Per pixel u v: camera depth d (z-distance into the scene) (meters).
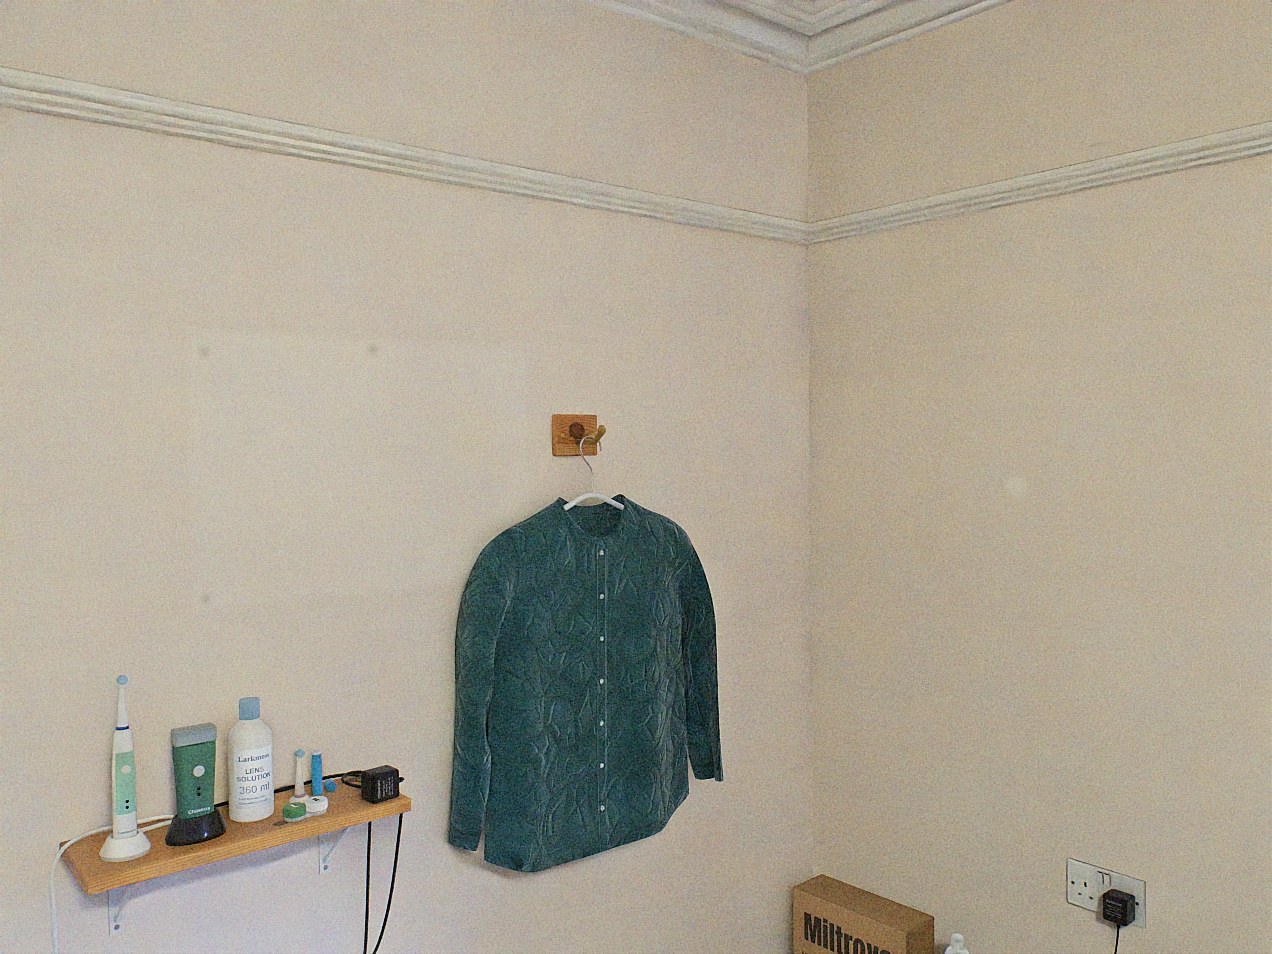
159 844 1.416
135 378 1.487
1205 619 1.771
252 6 1.589
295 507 1.640
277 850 1.627
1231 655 1.741
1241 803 1.735
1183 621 1.799
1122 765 1.887
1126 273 1.861
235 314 1.577
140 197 1.488
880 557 2.291
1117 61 1.864
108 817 1.469
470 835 1.772
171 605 1.521
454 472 1.824
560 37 1.963
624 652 1.968
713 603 2.239
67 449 1.431
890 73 2.240
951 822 2.167
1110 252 1.882
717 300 2.238
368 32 1.712
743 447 2.294
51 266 1.416
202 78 1.542
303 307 1.645
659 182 2.127
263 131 1.578
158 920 1.514
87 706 1.451
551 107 1.951
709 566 2.230
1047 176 1.942
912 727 2.236
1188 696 1.796
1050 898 2.001
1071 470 1.948
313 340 1.656
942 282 2.153
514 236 1.900
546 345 1.949
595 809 1.928
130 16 1.477
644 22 2.097
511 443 1.901
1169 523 1.813
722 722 2.261
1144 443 1.843
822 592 2.420
